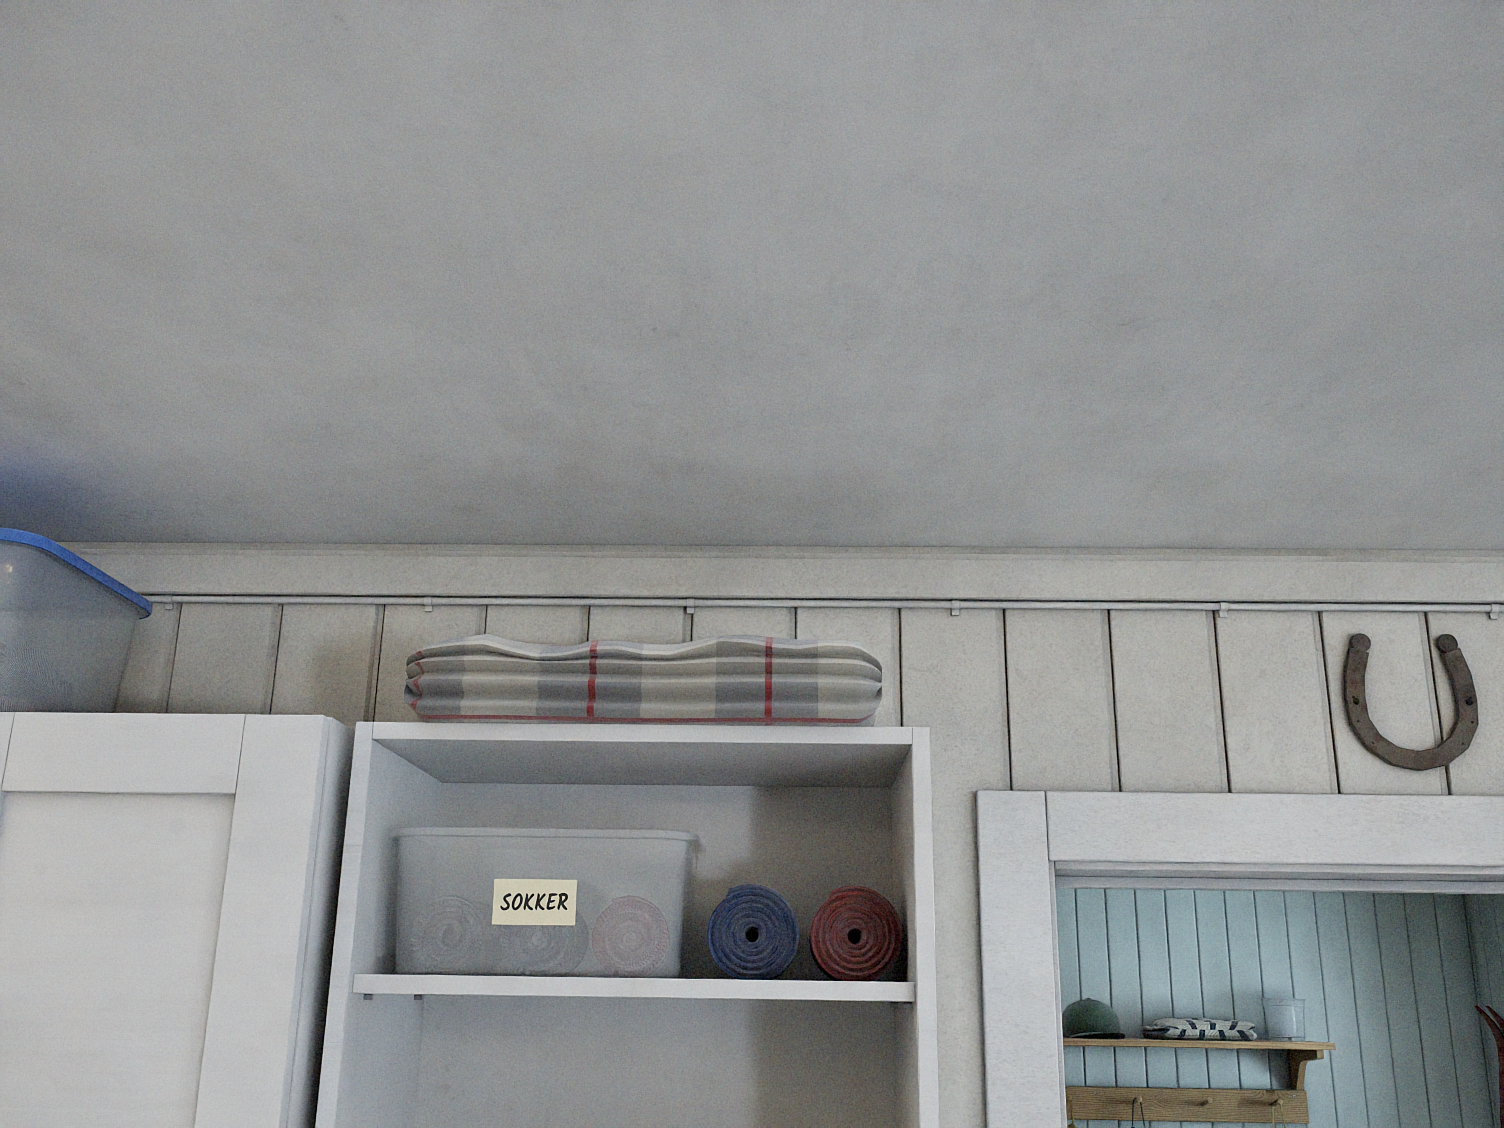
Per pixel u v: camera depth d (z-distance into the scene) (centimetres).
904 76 75.8
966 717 152.3
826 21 71.6
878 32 72.4
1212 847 146.3
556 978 119.1
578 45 73.7
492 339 106.8
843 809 147.6
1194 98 77.2
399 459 131.0
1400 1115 420.8
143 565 157.3
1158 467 130.1
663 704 123.7
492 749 128.9
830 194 86.9
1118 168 83.8
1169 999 432.4
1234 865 146.8
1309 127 79.6
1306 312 100.8
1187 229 90.3
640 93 77.5
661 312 102.2
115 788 119.9
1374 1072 424.6
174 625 158.2
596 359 109.9
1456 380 111.3
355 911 120.2
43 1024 115.0
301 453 129.9
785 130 80.6
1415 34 71.9
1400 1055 425.8
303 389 116.1
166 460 132.1
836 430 122.8
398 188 87.0
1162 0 69.8
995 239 91.8
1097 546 152.8
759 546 154.4
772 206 88.4
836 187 86.2
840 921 126.4
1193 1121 420.0
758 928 126.6
